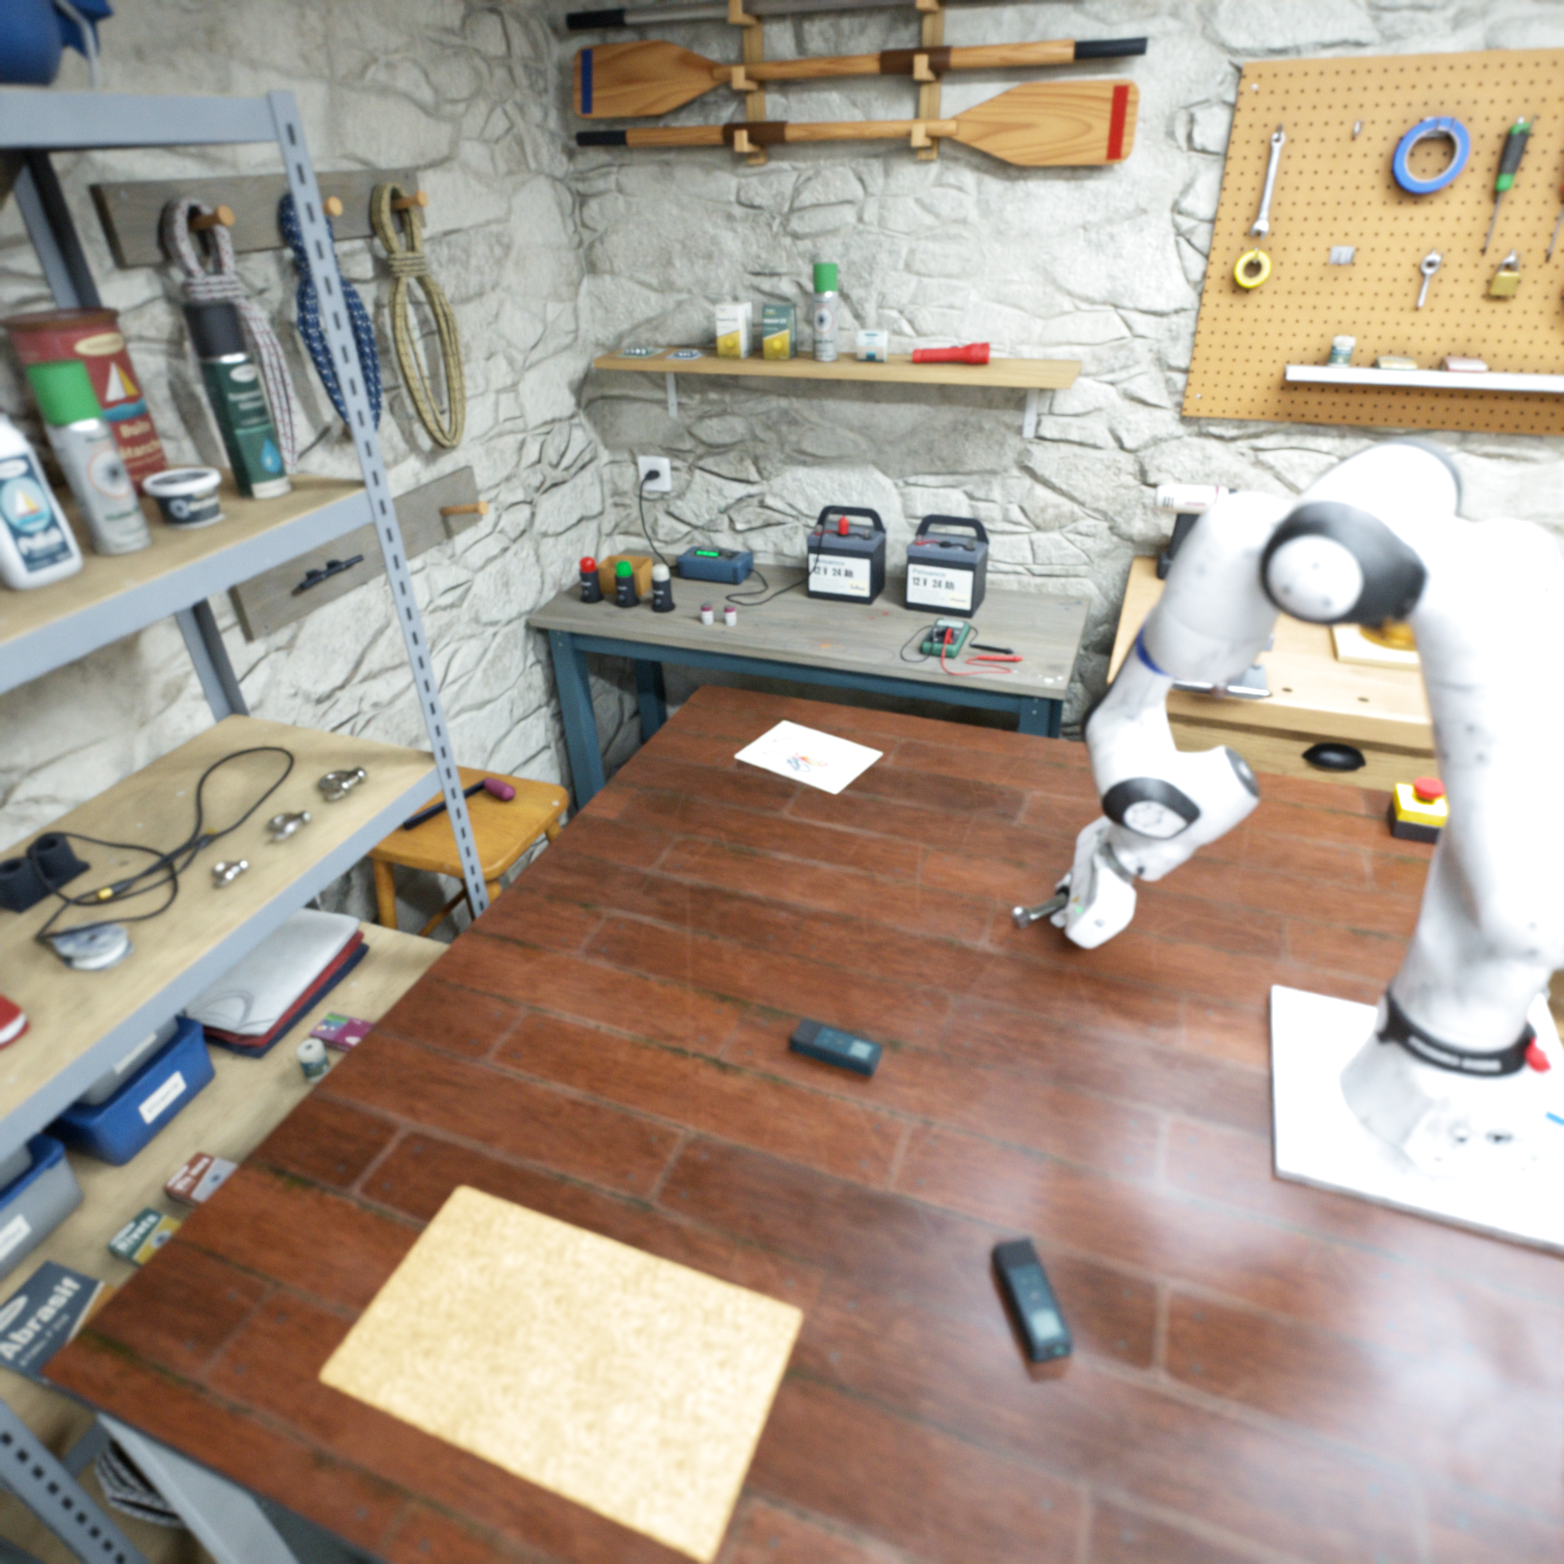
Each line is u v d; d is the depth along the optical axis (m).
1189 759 1.120
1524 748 0.783
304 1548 1.458
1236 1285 0.909
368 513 1.292
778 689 2.870
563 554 2.550
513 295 2.190
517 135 2.112
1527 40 1.654
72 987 1.122
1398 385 1.948
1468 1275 0.909
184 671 1.580
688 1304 0.907
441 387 2.025
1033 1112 1.078
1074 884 1.297
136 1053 1.411
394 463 1.937
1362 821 1.510
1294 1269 0.920
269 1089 1.527
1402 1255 0.928
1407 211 1.807
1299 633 1.926
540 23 2.120
